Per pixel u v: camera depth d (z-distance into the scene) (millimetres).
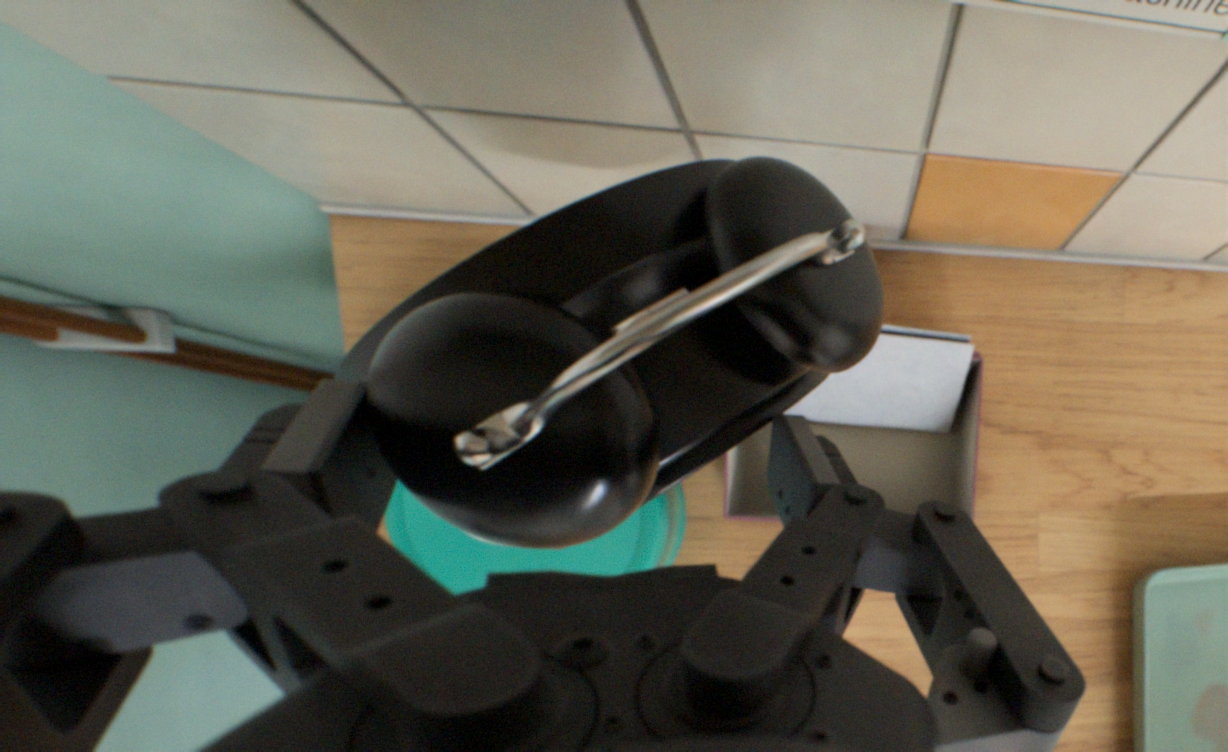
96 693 79
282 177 302
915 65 227
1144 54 223
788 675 88
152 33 208
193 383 667
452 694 63
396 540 303
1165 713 462
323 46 215
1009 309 409
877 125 264
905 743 85
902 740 85
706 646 77
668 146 279
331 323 592
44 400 541
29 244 404
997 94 245
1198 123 265
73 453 561
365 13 200
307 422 104
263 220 372
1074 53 222
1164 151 287
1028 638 109
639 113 254
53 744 72
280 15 201
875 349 335
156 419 630
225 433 700
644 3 198
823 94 243
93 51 216
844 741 82
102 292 498
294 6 198
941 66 232
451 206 334
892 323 396
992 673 108
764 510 390
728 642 79
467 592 85
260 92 241
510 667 67
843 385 359
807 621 89
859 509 128
